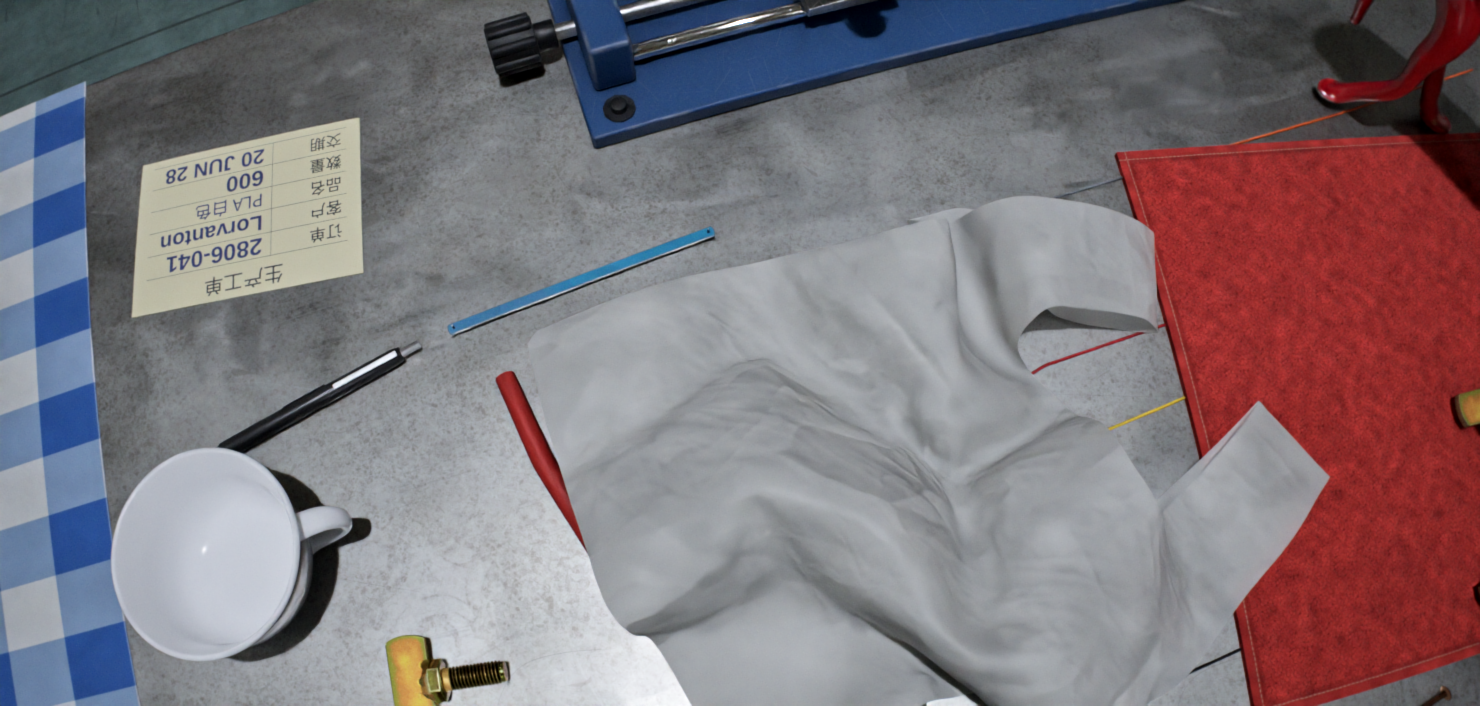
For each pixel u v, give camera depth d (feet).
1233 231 1.795
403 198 1.834
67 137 1.898
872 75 1.930
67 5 5.551
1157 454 1.653
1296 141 1.873
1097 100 1.915
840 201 1.828
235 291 1.763
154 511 1.468
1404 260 1.776
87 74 5.336
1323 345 1.710
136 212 1.831
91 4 5.543
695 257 1.787
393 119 1.898
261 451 1.655
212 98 1.927
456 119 1.896
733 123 1.889
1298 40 1.988
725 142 1.873
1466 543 1.565
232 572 1.556
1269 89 1.936
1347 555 1.565
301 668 1.522
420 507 1.623
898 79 1.927
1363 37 1.999
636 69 1.888
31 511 1.604
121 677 1.501
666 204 1.826
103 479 1.629
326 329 1.738
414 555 1.594
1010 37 1.954
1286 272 1.764
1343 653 1.503
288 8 5.465
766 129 1.884
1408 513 1.589
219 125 1.902
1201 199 1.820
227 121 1.905
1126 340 1.729
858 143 1.873
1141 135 1.887
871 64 1.897
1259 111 1.914
